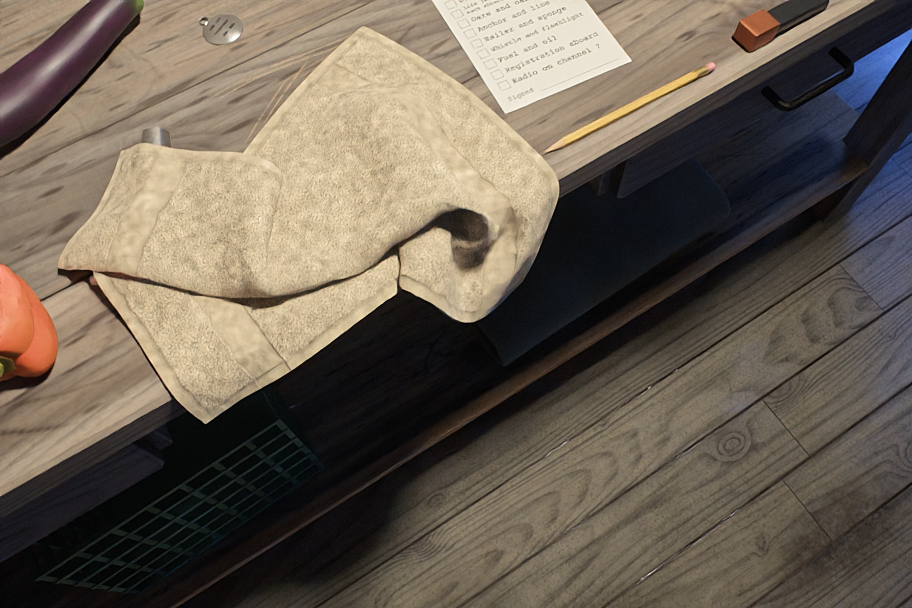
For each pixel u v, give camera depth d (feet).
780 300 5.052
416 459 4.643
